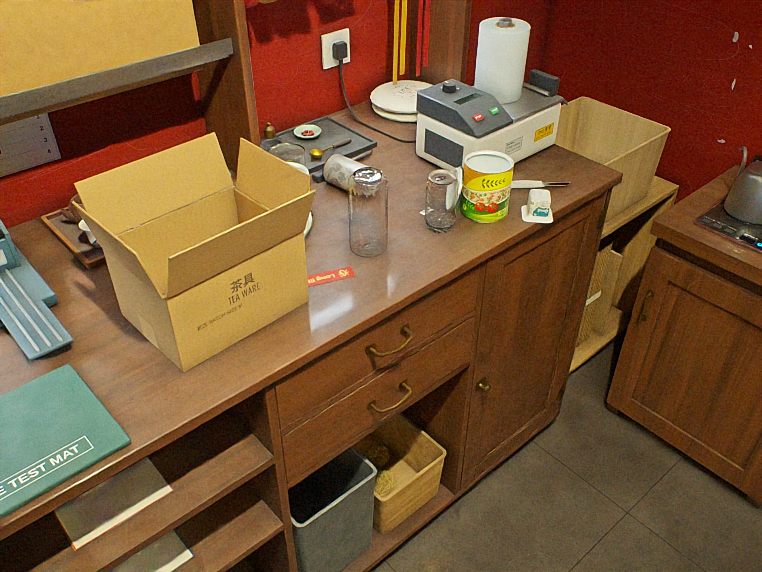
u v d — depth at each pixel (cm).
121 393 108.8
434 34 186.6
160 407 106.6
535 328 175.8
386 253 138.2
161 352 116.0
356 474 168.4
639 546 188.4
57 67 122.5
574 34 227.5
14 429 101.9
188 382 110.7
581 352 237.2
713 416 194.6
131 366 113.4
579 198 154.9
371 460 192.7
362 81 190.8
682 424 204.1
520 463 209.3
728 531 192.2
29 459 97.8
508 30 154.1
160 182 119.2
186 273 101.0
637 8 208.2
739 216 178.2
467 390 165.3
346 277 131.9
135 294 112.7
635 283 244.7
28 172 142.4
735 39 191.1
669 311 191.2
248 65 141.2
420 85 190.5
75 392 107.6
